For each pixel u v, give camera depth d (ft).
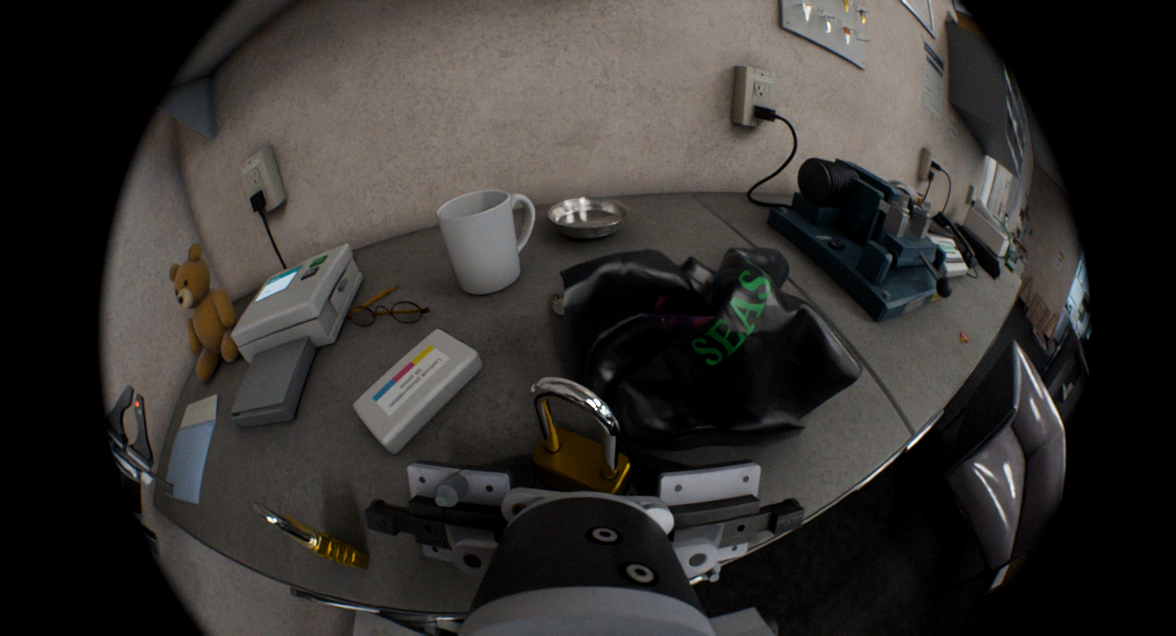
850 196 1.221
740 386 0.614
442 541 0.329
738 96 1.405
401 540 0.523
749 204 1.766
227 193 0.891
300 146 1.017
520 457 0.578
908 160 1.855
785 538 2.754
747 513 0.344
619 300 0.843
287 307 0.811
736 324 0.556
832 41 1.067
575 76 1.272
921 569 1.714
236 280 1.285
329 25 0.599
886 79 1.239
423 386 0.750
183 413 0.603
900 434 0.625
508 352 0.930
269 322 0.789
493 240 1.001
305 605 1.091
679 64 1.288
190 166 0.534
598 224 1.420
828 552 2.478
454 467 0.380
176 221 0.586
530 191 1.674
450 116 1.263
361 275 1.255
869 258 0.985
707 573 0.316
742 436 0.517
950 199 2.336
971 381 3.704
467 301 1.113
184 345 0.784
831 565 2.342
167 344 0.599
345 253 1.106
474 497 0.361
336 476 0.611
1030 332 4.395
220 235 1.020
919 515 2.336
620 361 0.805
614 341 0.796
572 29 1.076
